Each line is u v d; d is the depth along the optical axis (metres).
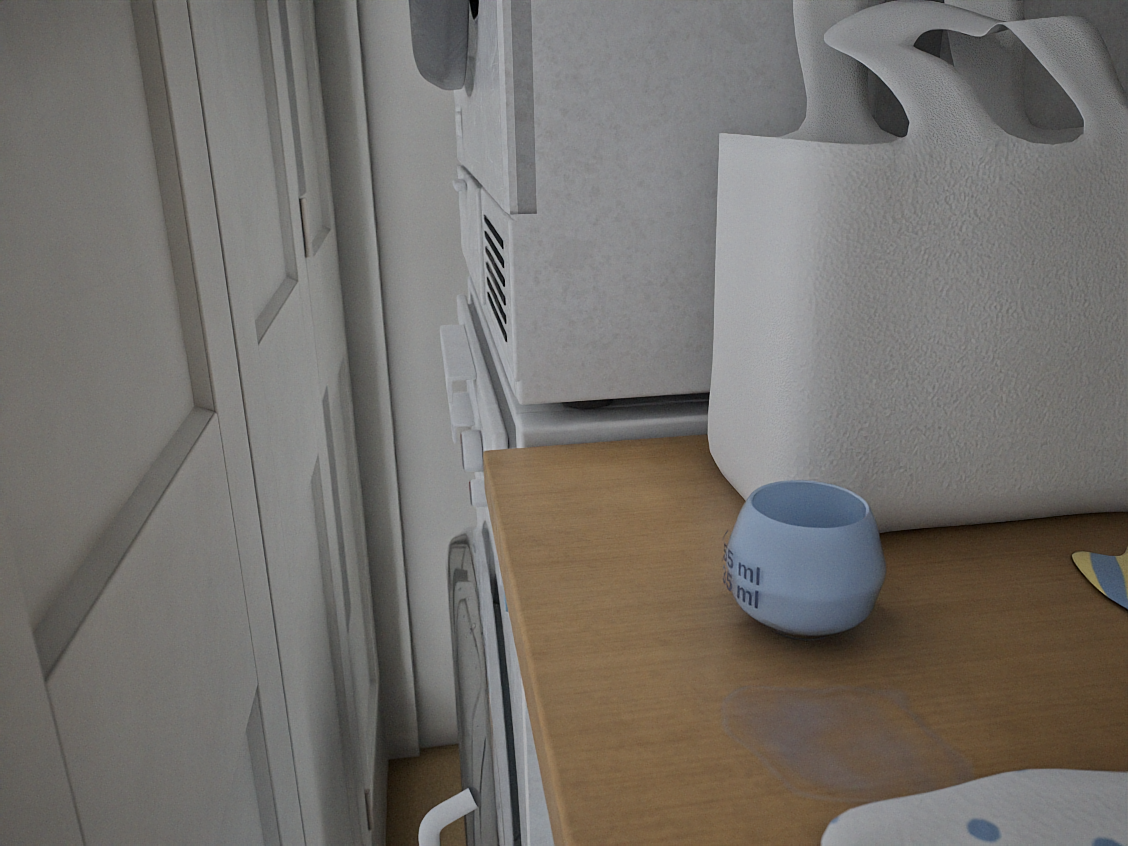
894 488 0.460
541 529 0.490
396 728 1.622
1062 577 0.431
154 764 0.360
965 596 0.417
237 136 0.676
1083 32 0.480
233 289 0.573
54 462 0.310
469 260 0.971
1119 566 0.432
